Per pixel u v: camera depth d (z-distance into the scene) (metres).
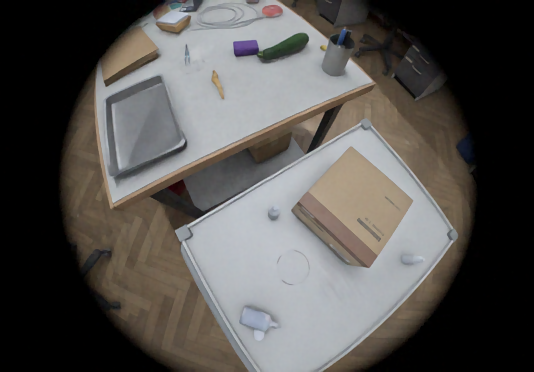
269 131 0.496
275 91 0.537
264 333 0.329
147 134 0.474
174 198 0.656
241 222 0.406
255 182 1.130
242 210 0.415
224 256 0.381
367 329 0.338
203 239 0.391
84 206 1.237
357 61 1.866
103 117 0.458
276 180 0.442
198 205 1.071
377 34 2.115
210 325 1.031
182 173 0.450
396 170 0.463
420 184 0.443
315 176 0.449
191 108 0.507
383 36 2.112
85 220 1.202
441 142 1.552
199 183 1.116
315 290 0.364
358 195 0.341
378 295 0.362
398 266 0.382
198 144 0.468
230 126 0.490
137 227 1.210
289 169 0.453
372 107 1.641
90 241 1.154
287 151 1.211
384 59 1.918
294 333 0.335
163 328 1.005
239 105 0.515
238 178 1.136
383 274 0.376
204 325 1.029
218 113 0.503
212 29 0.645
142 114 0.496
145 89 0.527
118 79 0.549
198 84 0.539
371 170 0.359
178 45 0.608
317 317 0.346
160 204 1.271
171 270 1.129
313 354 0.321
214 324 1.034
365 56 1.909
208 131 0.482
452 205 1.341
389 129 1.564
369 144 0.487
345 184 0.347
